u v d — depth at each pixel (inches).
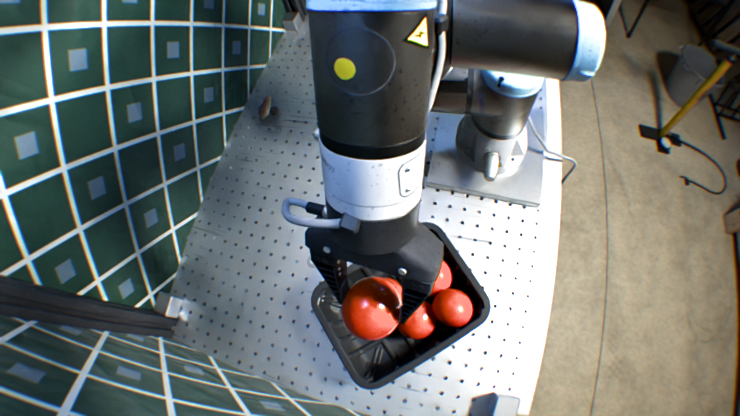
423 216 22.54
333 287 12.05
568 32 6.96
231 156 26.92
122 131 16.91
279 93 28.53
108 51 14.37
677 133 49.09
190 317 22.53
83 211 15.18
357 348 20.06
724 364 33.68
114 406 8.39
